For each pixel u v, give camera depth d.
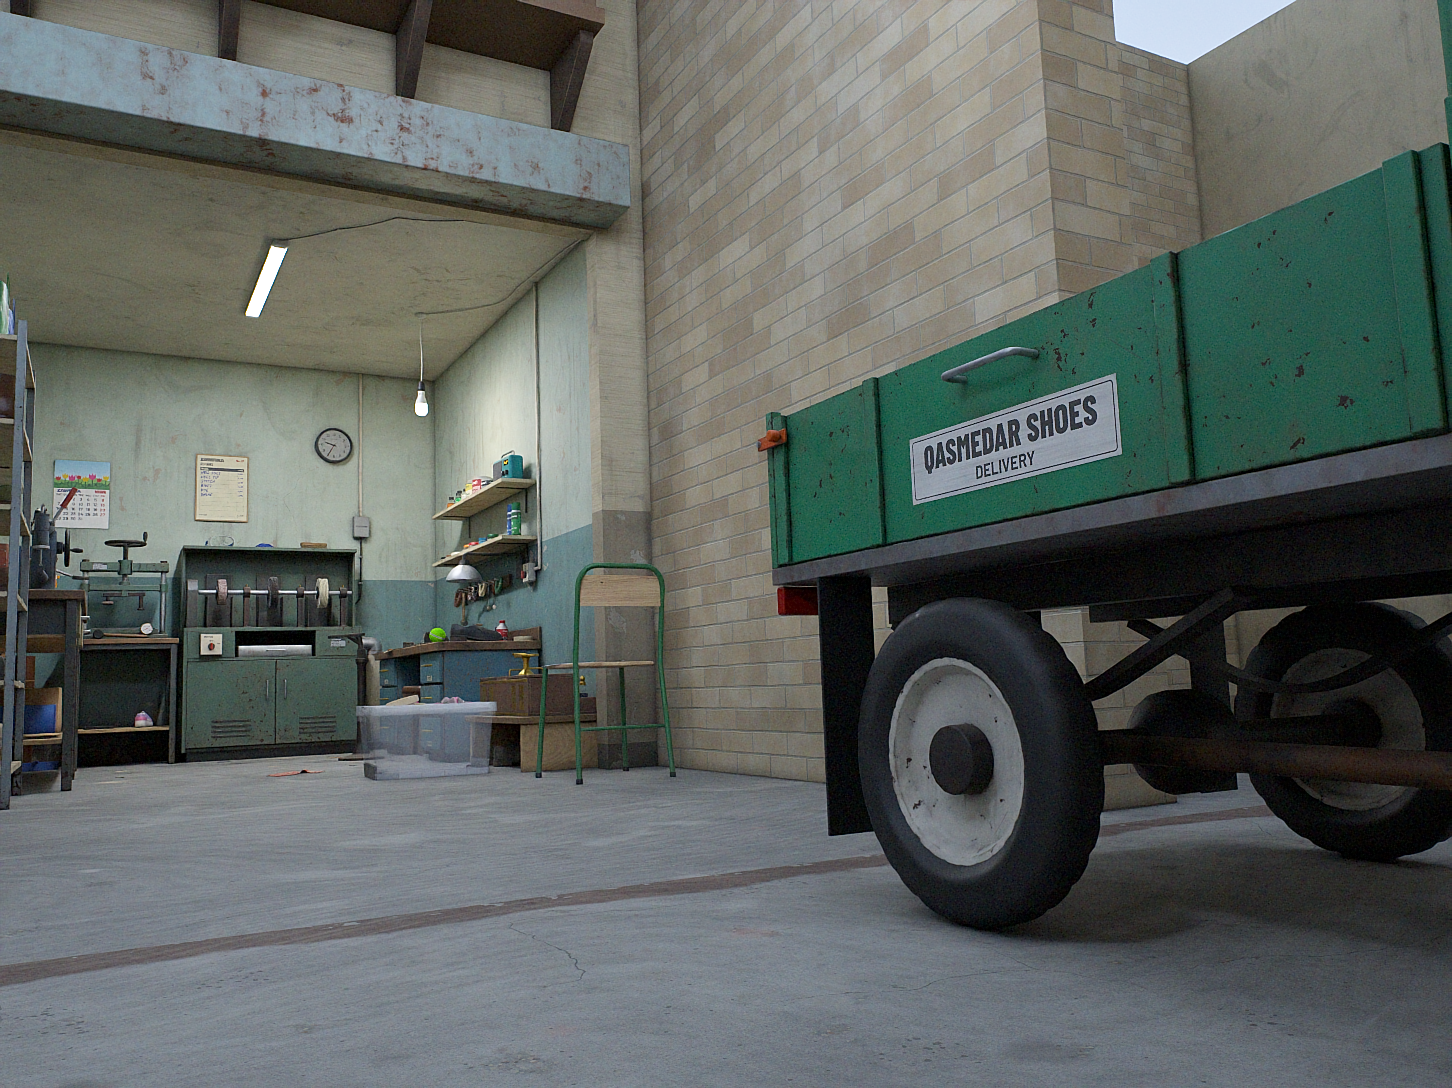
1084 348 1.422
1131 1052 1.064
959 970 1.381
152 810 3.816
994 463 1.559
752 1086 1.010
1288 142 6.830
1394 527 1.298
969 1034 1.134
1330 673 2.134
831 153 3.979
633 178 5.377
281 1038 1.202
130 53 4.122
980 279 3.284
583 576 4.378
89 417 7.122
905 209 3.602
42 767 6.470
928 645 1.669
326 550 7.419
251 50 4.597
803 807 3.212
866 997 1.278
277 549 7.275
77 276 5.974
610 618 5.053
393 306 6.608
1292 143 6.806
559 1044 1.148
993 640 1.552
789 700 4.131
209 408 7.465
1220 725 1.805
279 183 4.647
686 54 5.004
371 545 7.860
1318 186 6.653
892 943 1.533
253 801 4.019
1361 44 6.445
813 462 1.956
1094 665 2.917
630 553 5.137
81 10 4.311
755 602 4.362
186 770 5.987
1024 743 1.491
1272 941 1.470
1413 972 1.301
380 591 7.852
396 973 1.465
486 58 5.088
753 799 3.480
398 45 4.844
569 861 2.363
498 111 5.085
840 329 3.903
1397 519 1.295
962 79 3.376
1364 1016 1.147
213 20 4.539
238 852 2.685
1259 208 6.991
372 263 5.939
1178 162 7.328
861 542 1.827
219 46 4.480
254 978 1.465
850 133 3.880
